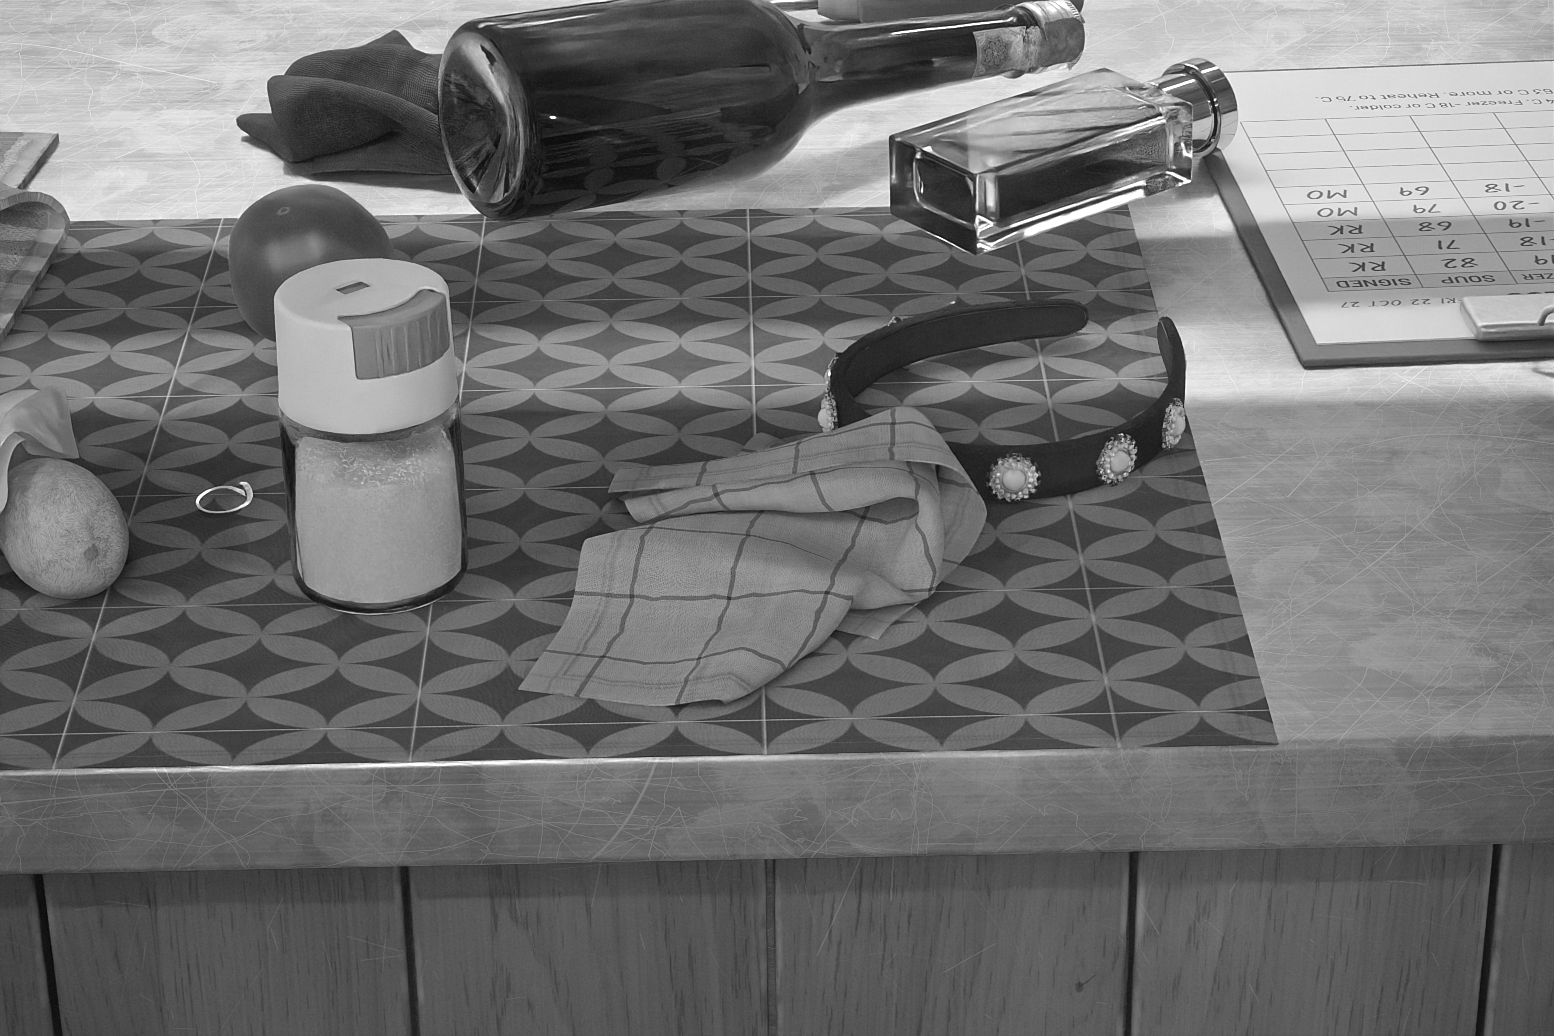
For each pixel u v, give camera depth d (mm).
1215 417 1326
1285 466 1290
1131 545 1234
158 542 1244
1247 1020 1192
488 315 1413
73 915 1163
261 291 1341
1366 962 1182
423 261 1461
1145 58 1669
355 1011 1182
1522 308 1382
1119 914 1172
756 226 1491
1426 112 1591
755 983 1180
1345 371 1361
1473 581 1211
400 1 1753
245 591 1211
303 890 1160
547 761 1116
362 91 1547
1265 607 1196
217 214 1512
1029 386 1349
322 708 1141
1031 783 1122
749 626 1162
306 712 1139
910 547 1203
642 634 1177
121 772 1114
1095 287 1431
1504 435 1310
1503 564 1221
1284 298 1414
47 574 1183
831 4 1708
